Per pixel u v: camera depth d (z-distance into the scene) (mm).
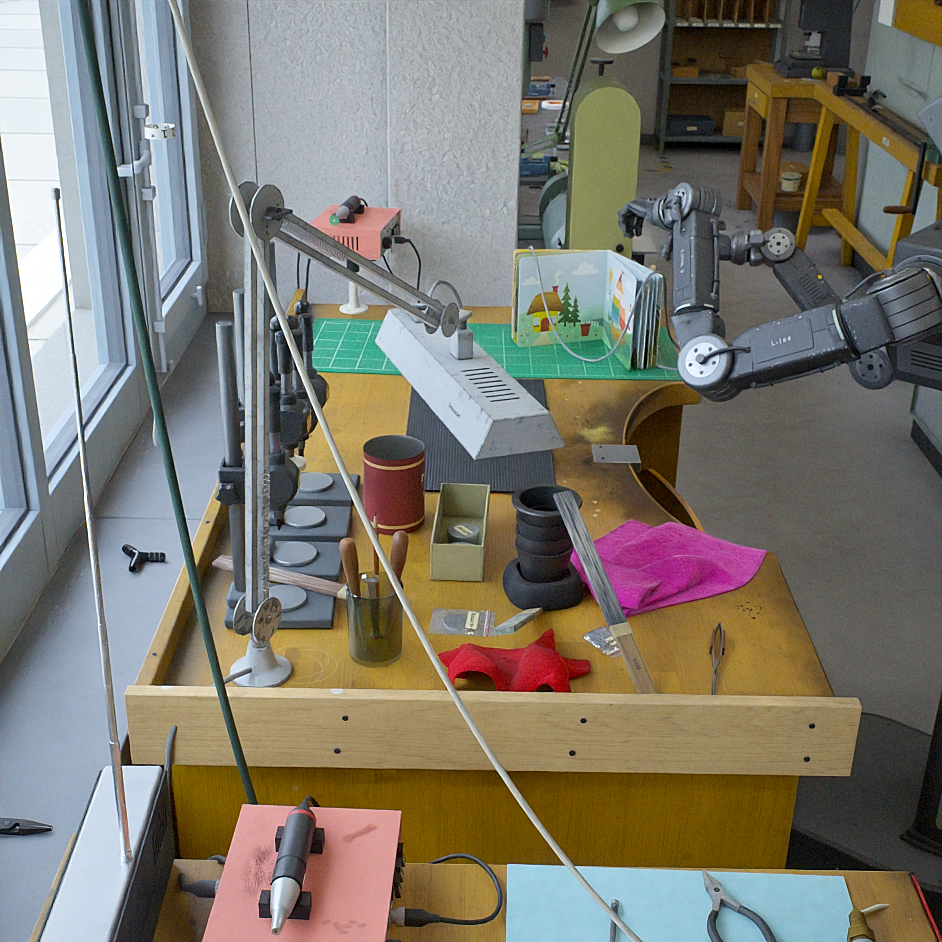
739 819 1595
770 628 1647
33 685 1648
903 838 2373
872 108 5691
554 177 3589
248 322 1368
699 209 2158
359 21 2708
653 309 2412
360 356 2495
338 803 1589
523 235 3669
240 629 1506
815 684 1537
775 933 1178
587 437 2174
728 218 7383
